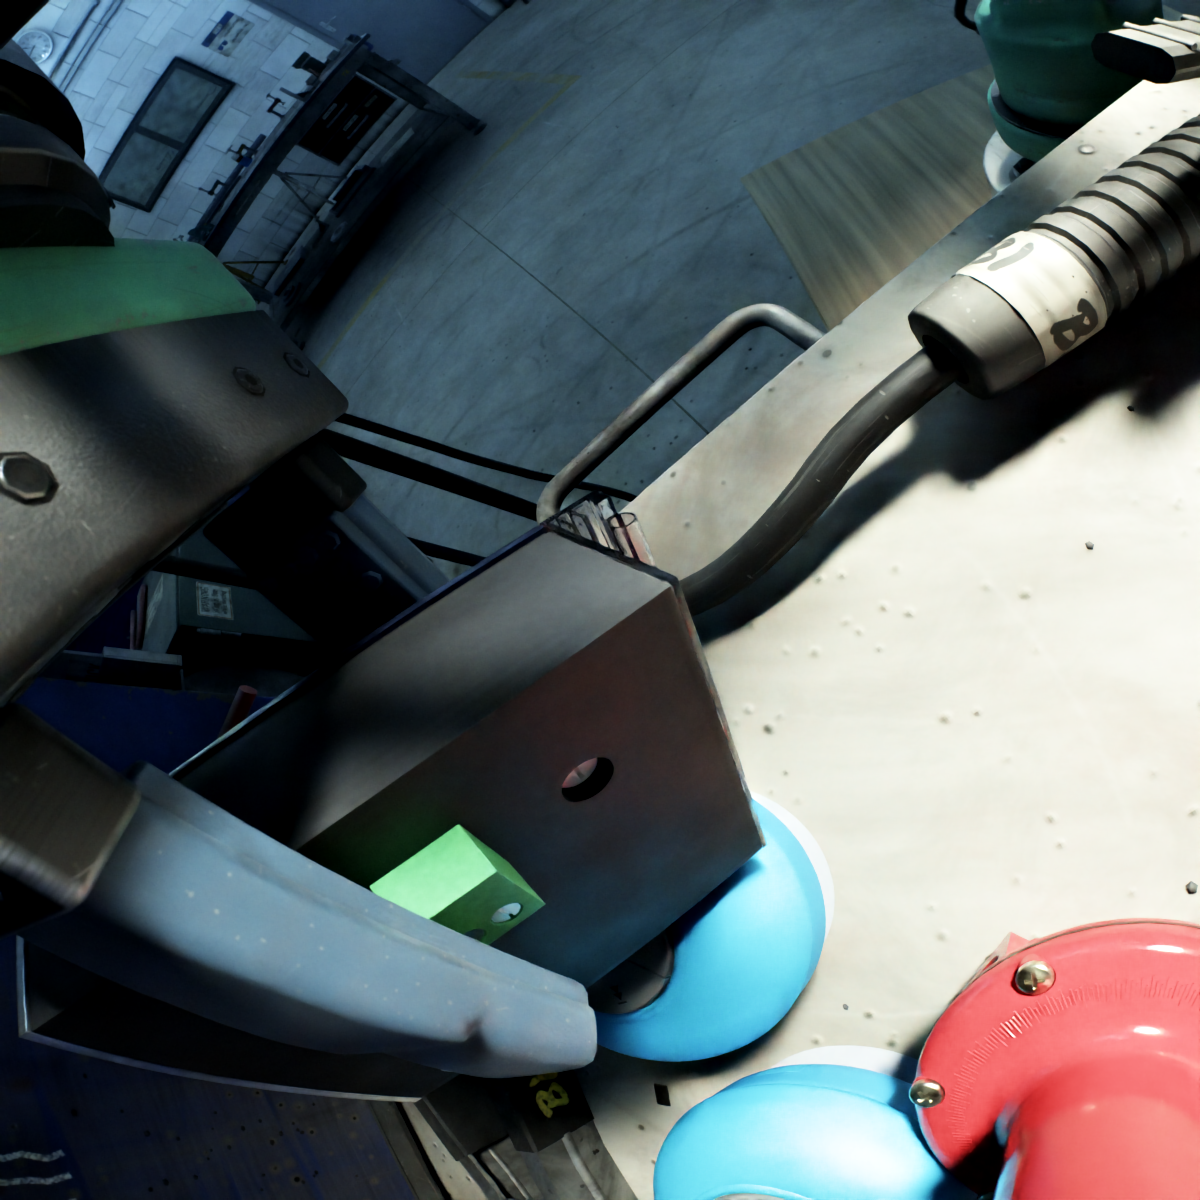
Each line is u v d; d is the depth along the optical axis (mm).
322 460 76
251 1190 176
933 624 147
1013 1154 53
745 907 115
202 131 3204
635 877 88
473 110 2704
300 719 64
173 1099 191
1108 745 114
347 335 2837
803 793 161
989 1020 81
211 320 56
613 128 1777
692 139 1504
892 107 349
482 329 1985
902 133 344
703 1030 111
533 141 2126
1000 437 140
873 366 166
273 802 55
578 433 1569
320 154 2331
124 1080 184
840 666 161
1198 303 104
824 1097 102
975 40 913
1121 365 119
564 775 66
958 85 311
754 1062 150
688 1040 113
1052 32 134
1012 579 135
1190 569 106
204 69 2742
